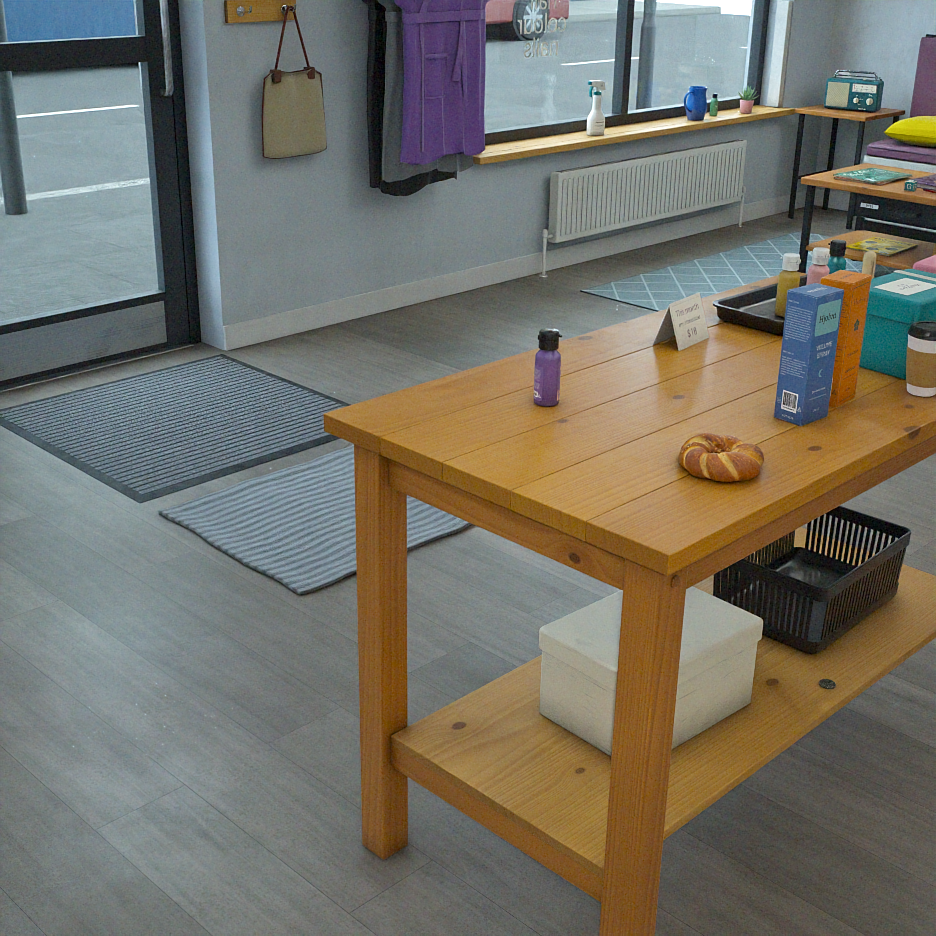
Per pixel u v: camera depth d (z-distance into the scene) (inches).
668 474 66.45
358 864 83.88
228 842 85.66
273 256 183.20
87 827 86.84
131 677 103.91
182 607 114.49
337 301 193.41
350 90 184.42
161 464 143.45
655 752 64.76
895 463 76.66
